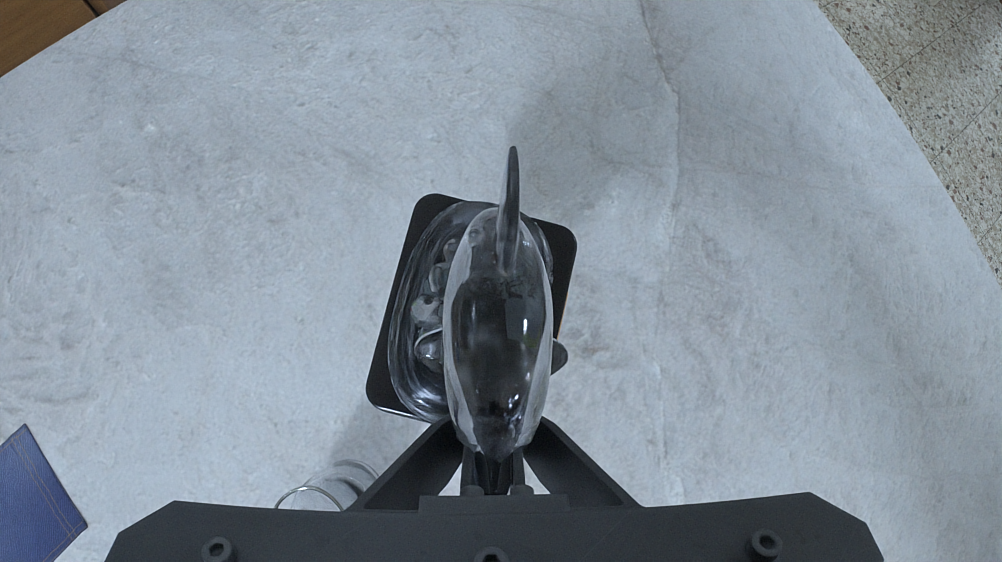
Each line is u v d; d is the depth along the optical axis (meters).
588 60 0.532
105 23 0.490
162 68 0.485
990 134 1.696
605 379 0.466
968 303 0.525
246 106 0.485
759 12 0.572
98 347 0.426
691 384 0.473
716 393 0.474
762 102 0.545
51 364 0.417
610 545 0.071
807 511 0.073
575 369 0.466
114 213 0.452
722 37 0.557
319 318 0.453
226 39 0.498
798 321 0.497
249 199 0.468
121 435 0.413
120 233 0.449
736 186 0.519
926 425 0.489
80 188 0.453
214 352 0.437
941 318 0.517
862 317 0.505
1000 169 1.667
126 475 0.407
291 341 0.446
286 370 0.441
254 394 0.434
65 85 0.472
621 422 0.460
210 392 0.430
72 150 0.459
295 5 0.513
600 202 0.500
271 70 0.496
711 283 0.495
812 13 0.583
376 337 0.454
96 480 0.402
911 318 0.512
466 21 0.527
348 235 0.470
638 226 0.499
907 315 0.512
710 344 0.483
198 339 0.438
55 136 0.460
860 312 0.506
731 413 0.471
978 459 0.488
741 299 0.495
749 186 0.521
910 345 0.505
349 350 0.450
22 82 0.467
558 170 0.503
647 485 0.451
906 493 0.472
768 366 0.484
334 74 0.501
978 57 1.779
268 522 0.074
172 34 0.494
